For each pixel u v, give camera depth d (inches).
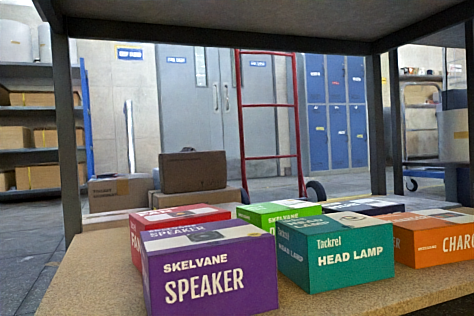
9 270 46.82
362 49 46.15
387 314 15.25
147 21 35.39
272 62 172.54
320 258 16.84
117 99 145.81
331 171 164.65
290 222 19.55
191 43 37.53
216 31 38.53
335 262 17.12
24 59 119.57
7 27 115.79
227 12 34.19
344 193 101.92
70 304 17.19
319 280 16.84
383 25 40.45
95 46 142.45
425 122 181.16
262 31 40.29
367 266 17.74
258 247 15.04
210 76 161.02
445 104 58.63
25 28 120.58
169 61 153.81
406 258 19.85
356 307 15.18
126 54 146.74
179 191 49.44
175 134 155.21
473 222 20.32
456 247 19.99
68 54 32.81
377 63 46.73
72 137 32.98
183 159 49.57
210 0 31.26
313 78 160.39
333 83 164.56
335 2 33.17
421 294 16.10
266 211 23.37
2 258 52.90
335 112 165.11
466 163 39.79
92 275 21.25
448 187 59.09
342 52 44.94
